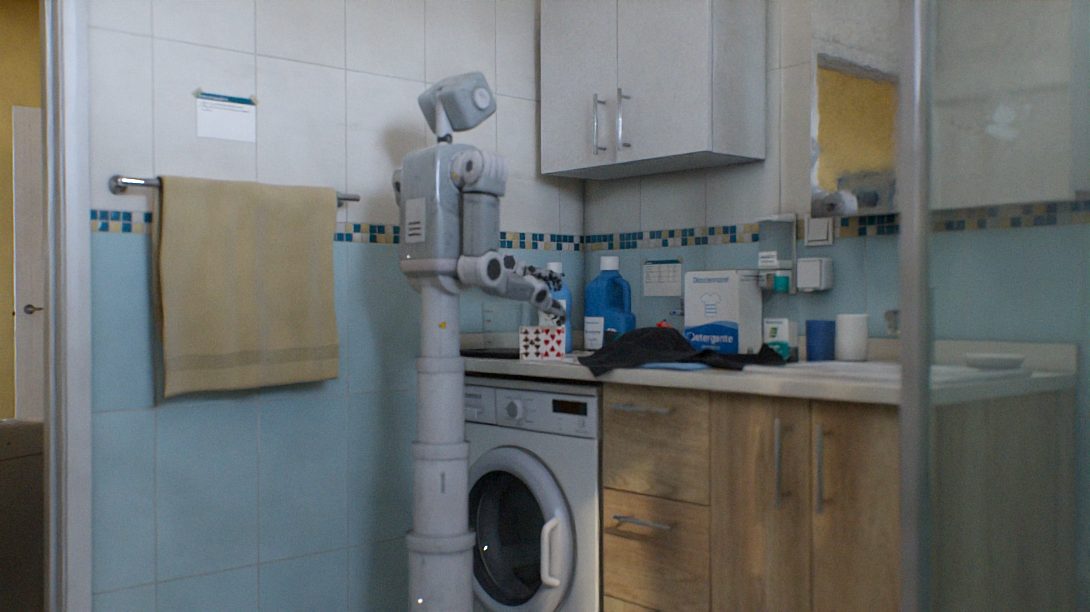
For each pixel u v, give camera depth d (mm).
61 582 2326
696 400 2245
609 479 2443
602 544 2513
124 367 2406
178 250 2381
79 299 2327
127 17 2410
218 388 2460
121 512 2404
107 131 2380
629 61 2868
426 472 2414
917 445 1622
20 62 5523
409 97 2914
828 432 1984
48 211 2340
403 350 2904
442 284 2390
